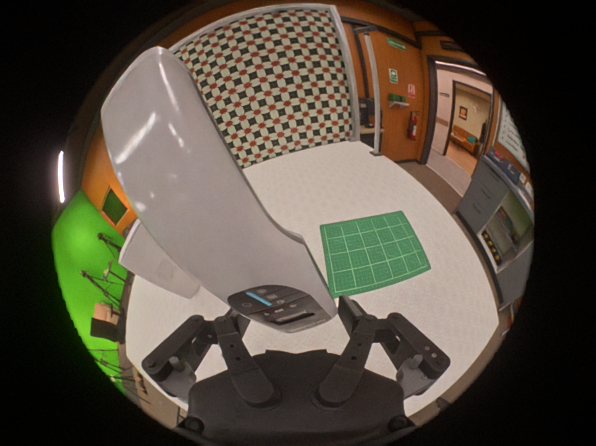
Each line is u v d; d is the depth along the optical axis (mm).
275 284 54
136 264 172
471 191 578
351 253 329
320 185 542
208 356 201
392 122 1279
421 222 317
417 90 784
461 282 151
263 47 310
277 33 235
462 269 169
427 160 1605
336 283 291
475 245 577
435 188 1271
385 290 245
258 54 340
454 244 224
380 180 485
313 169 639
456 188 1127
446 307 143
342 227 388
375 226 359
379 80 839
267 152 845
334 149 756
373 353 160
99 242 927
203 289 350
